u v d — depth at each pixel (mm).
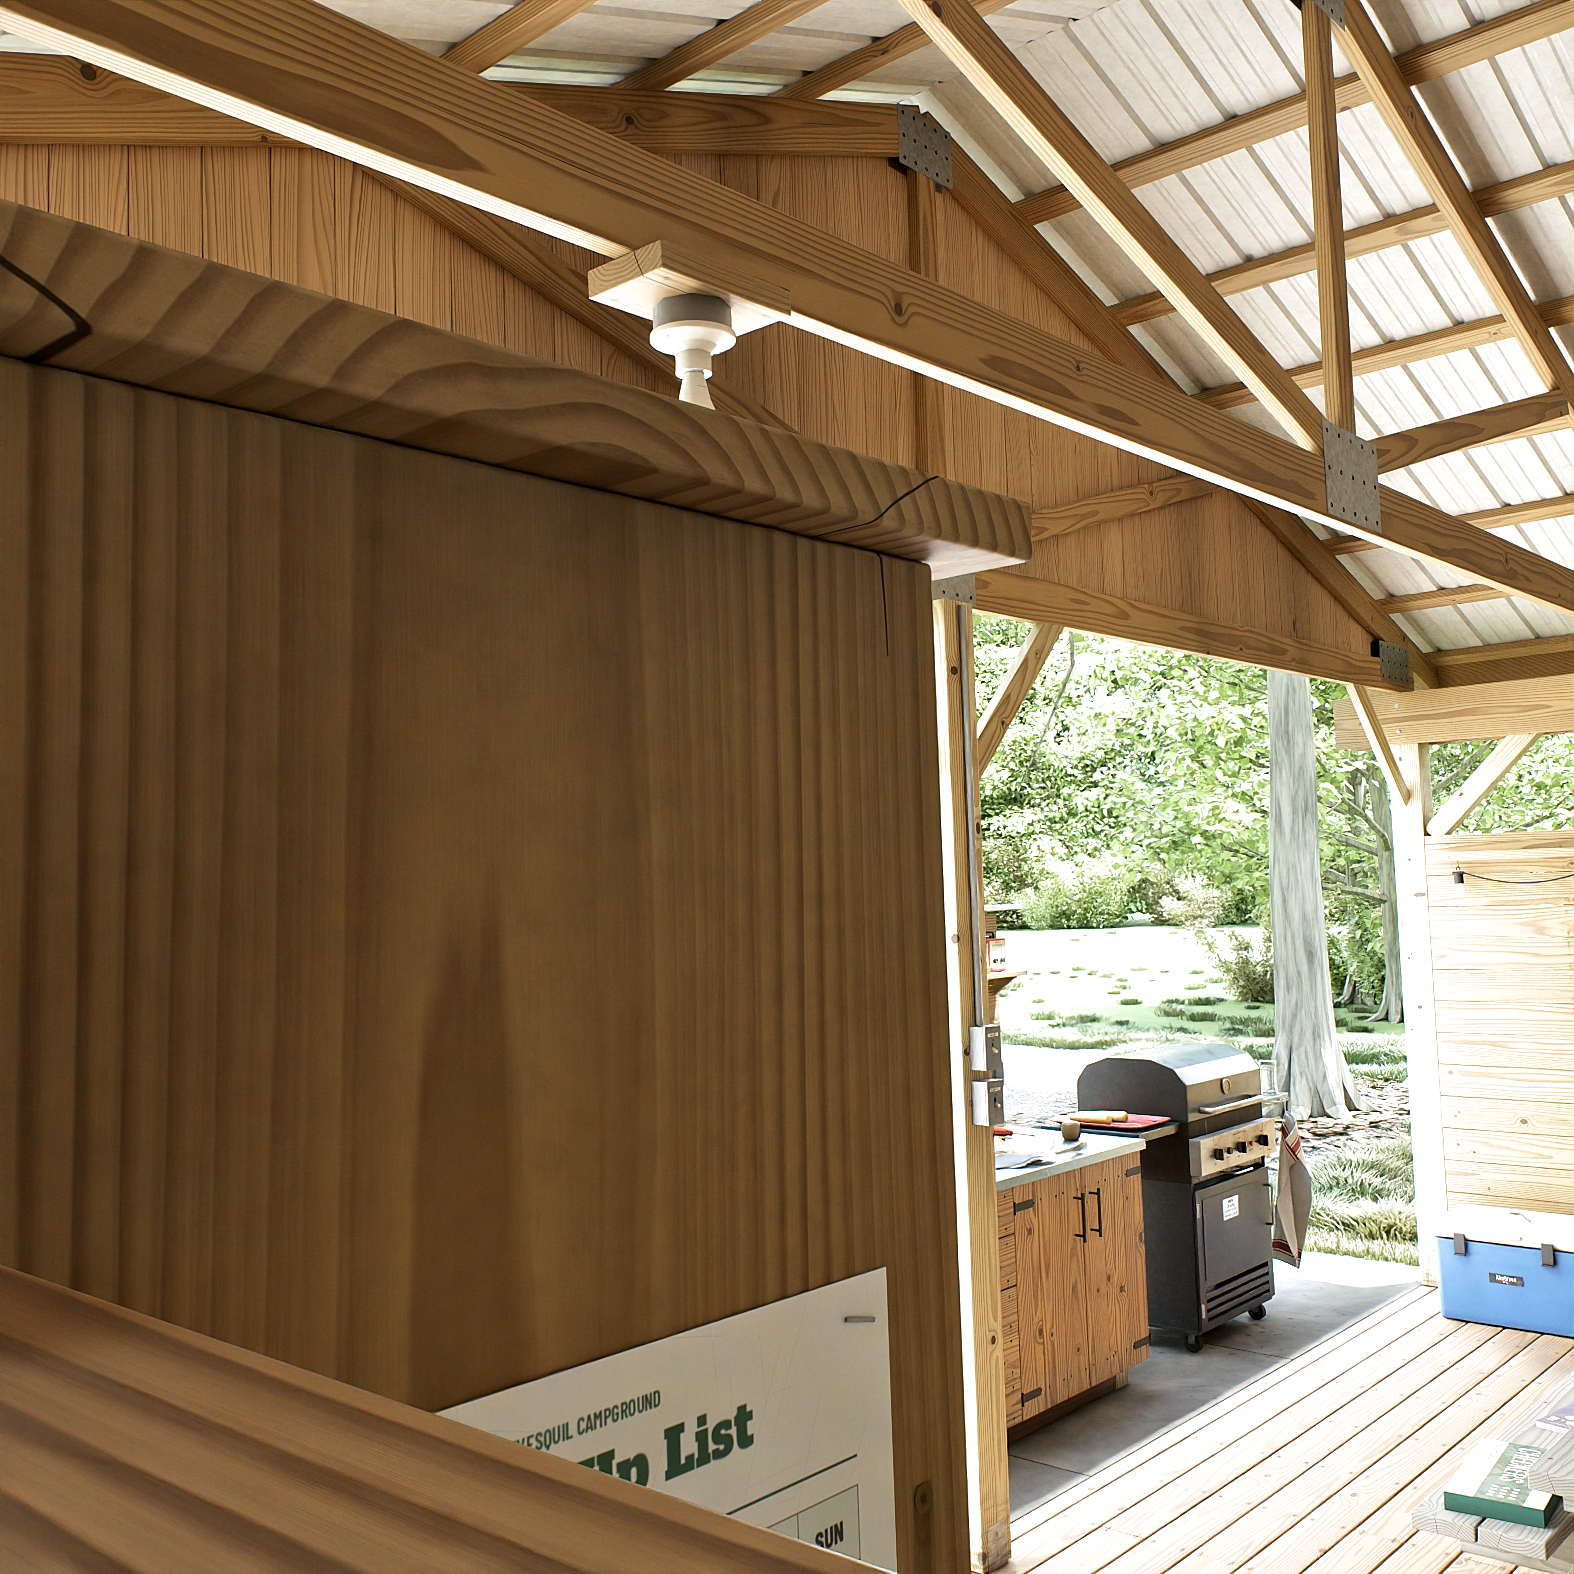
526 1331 332
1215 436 3129
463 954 327
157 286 267
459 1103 324
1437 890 6941
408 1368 310
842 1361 405
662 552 380
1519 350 5173
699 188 2044
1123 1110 6261
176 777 283
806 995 407
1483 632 7130
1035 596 4812
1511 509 6053
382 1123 310
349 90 1648
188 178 2844
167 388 288
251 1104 289
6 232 248
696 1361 366
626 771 366
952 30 2524
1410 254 4847
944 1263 442
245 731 294
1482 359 5283
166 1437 114
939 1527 432
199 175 2861
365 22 2953
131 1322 146
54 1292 158
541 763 347
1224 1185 6226
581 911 352
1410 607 6912
